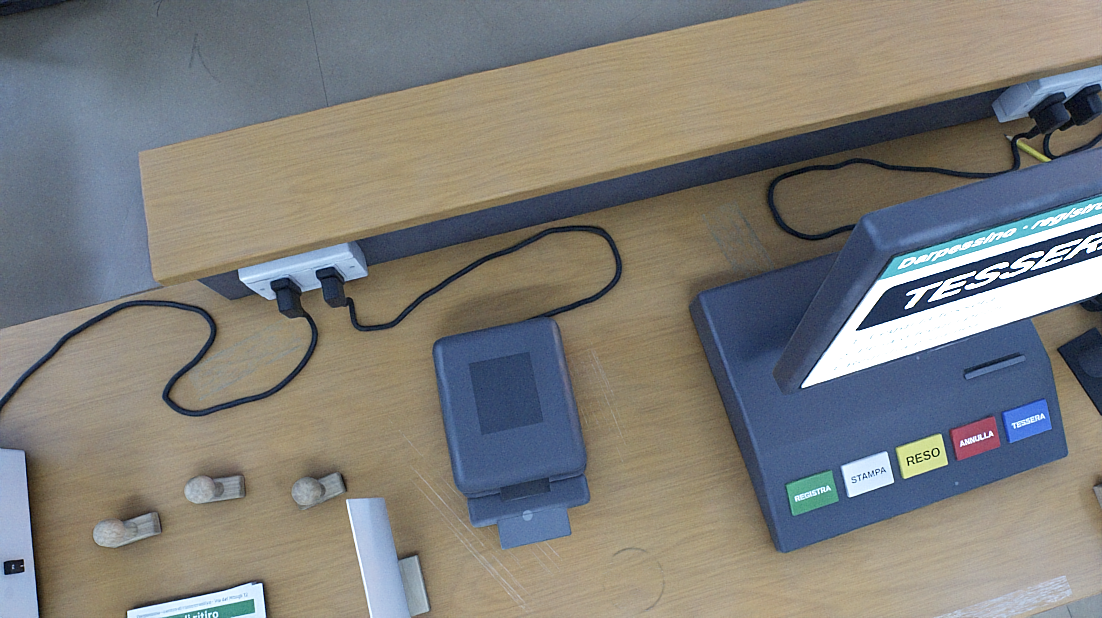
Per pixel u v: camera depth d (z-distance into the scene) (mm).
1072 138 870
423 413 773
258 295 805
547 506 675
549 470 625
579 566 735
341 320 799
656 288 813
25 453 757
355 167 678
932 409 722
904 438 721
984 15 732
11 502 704
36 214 1808
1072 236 469
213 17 1963
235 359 786
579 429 638
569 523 673
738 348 733
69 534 736
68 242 1789
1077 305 814
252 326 796
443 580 730
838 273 457
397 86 1913
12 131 1868
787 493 708
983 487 760
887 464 717
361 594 725
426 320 800
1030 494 758
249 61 1928
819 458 712
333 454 761
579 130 691
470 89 701
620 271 811
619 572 734
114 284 1762
